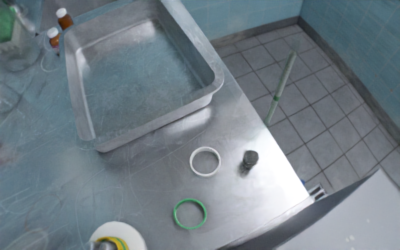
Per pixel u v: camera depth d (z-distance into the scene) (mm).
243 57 1689
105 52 496
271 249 277
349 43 1453
